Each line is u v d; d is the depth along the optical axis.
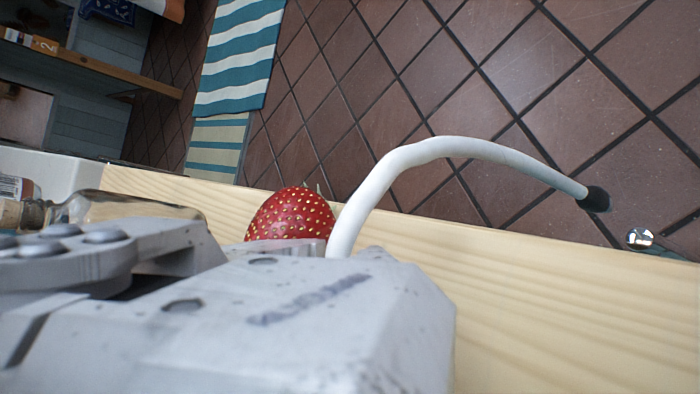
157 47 3.198
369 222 0.191
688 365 0.109
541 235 1.060
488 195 1.175
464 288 0.154
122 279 0.068
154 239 0.076
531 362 0.134
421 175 1.341
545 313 0.134
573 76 1.076
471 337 0.149
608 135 0.997
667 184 0.903
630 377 0.116
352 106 1.615
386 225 0.184
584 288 0.128
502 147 0.171
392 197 1.407
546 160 1.086
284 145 1.869
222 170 2.189
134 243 0.070
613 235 0.954
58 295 0.058
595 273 0.127
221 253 0.093
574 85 1.070
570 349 0.127
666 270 0.115
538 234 1.065
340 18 1.760
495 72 1.228
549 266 0.136
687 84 0.912
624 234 0.940
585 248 0.131
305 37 1.907
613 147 0.987
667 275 0.115
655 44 0.965
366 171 1.505
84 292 0.063
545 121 1.104
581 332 0.126
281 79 1.978
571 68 1.085
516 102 1.168
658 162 0.921
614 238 0.952
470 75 1.286
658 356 0.113
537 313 0.136
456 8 1.365
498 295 0.145
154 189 0.362
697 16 0.920
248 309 0.050
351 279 0.061
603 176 0.989
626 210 0.945
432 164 1.320
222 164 2.200
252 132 2.069
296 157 1.795
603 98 1.019
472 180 1.216
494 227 1.147
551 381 0.129
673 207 0.889
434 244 0.166
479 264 0.152
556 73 1.107
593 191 0.226
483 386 0.143
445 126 1.312
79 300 0.057
